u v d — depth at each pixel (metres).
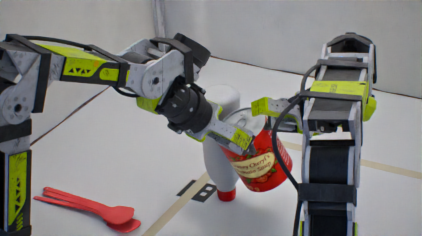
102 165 2.242
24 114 1.599
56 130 2.370
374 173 2.147
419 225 1.998
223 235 2.016
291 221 2.037
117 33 2.516
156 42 1.844
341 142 1.544
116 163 2.244
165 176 2.192
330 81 1.610
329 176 1.475
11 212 1.632
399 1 2.301
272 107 1.789
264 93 2.438
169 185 2.164
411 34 2.319
